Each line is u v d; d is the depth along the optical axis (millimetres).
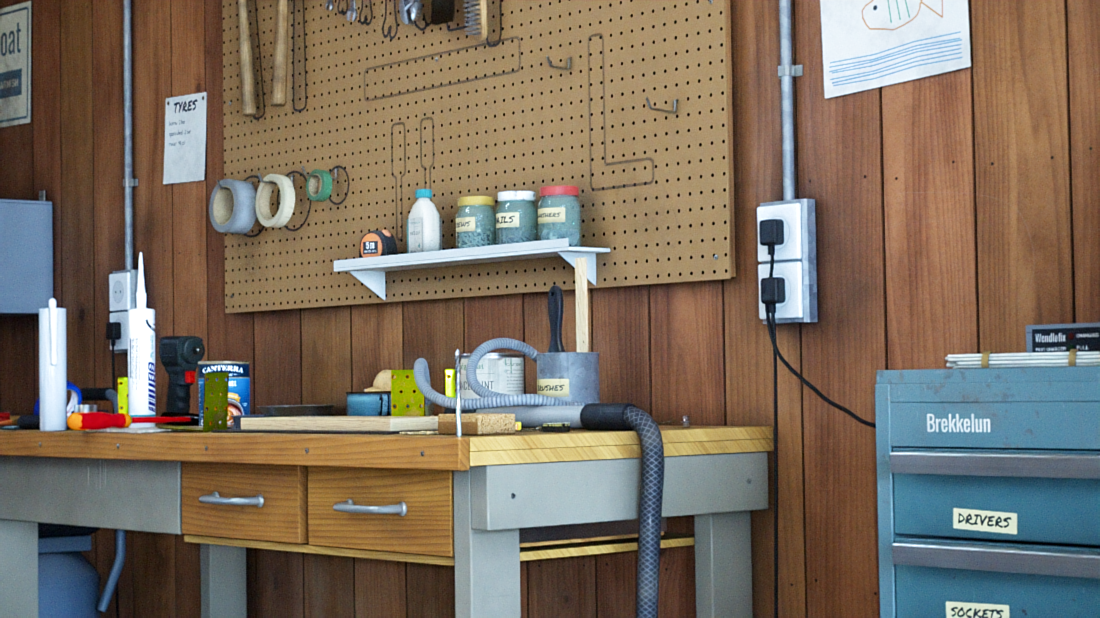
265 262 4163
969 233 2866
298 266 4073
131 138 4619
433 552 2843
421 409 3324
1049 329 2446
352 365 3975
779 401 3131
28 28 5016
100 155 4740
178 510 3362
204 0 4407
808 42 3097
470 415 2846
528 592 3573
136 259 4609
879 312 2985
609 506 2906
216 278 4353
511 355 3345
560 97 3484
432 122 3752
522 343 3383
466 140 3676
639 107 3337
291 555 4124
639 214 3333
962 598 2272
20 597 3887
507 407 3171
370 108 3898
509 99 3586
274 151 4144
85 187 4793
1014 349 2805
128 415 3552
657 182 3302
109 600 4373
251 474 3194
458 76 3696
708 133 3217
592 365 3239
